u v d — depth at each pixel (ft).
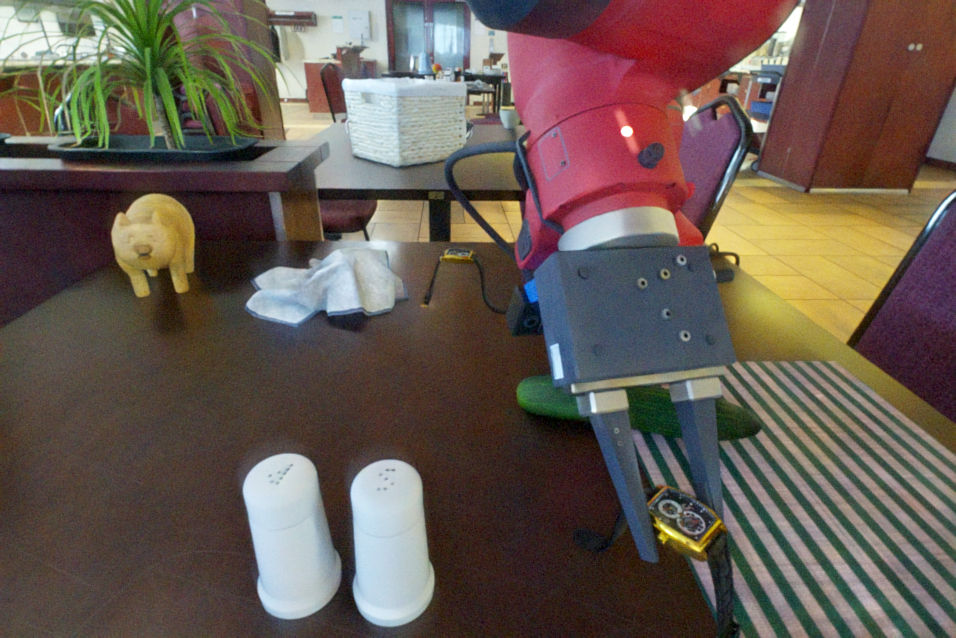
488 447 1.327
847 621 0.927
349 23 34.927
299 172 2.875
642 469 1.267
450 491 1.191
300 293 1.892
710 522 0.834
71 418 1.398
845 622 0.925
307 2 34.699
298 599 0.902
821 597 0.967
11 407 1.435
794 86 15.173
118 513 1.116
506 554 1.043
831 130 13.889
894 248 10.418
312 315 1.956
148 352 1.709
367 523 0.810
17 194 2.730
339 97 15.829
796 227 11.606
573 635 0.900
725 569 0.812
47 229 2.825
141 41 2.706
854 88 13.408
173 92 11.717
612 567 1.021
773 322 1.994
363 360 1.690
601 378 0.841
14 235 2.833
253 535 0.859
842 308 7.825
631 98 0.891
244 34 12.850
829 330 7.174
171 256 2.001
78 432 1.348
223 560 1.019
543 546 1.062
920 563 1.038
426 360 1.698
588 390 0.863
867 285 8.655
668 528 0.817
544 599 0.958
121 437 1.334
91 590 0.957
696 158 4.788
